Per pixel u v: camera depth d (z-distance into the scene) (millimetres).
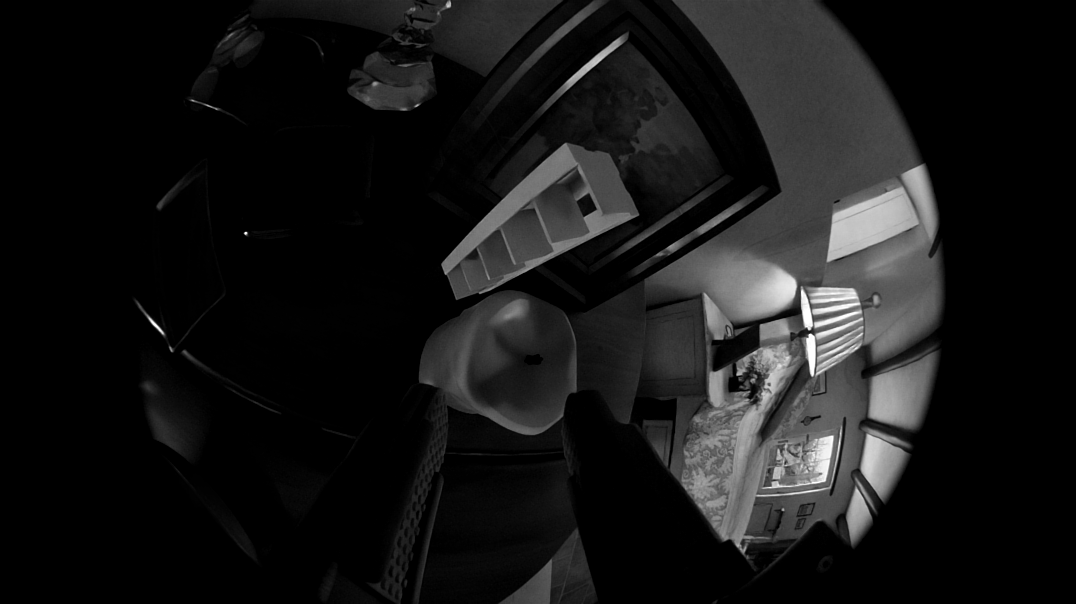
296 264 114
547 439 196
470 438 159
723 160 125
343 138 124
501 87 111
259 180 83
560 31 84
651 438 1307
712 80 87
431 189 165
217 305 65
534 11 191
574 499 58
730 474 772
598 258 209
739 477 750
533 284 227
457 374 108
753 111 238
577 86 114
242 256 86
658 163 142
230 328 74
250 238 82
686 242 175
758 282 710
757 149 107
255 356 84
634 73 102
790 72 133
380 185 160
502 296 118
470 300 187
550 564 297
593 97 118
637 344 307
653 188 156
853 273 488
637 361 299
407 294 159
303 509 69
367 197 135
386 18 171
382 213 158
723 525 633
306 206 105
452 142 137
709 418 1017
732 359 640
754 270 651
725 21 124
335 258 132
